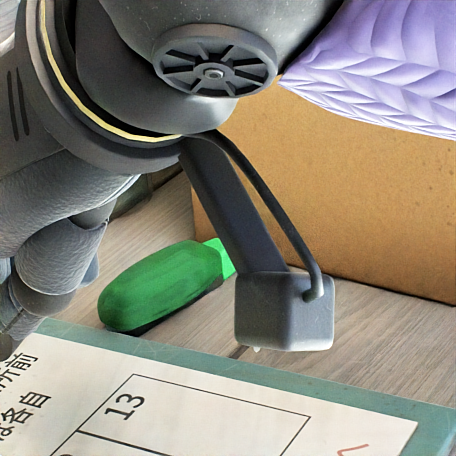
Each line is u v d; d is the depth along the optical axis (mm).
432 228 566
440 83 290
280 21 273
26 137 376
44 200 380
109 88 313
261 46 273
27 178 380
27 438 500
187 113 304
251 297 325
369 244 591
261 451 476
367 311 579
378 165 572
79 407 516
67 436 498
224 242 337
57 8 333
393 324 566
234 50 274
